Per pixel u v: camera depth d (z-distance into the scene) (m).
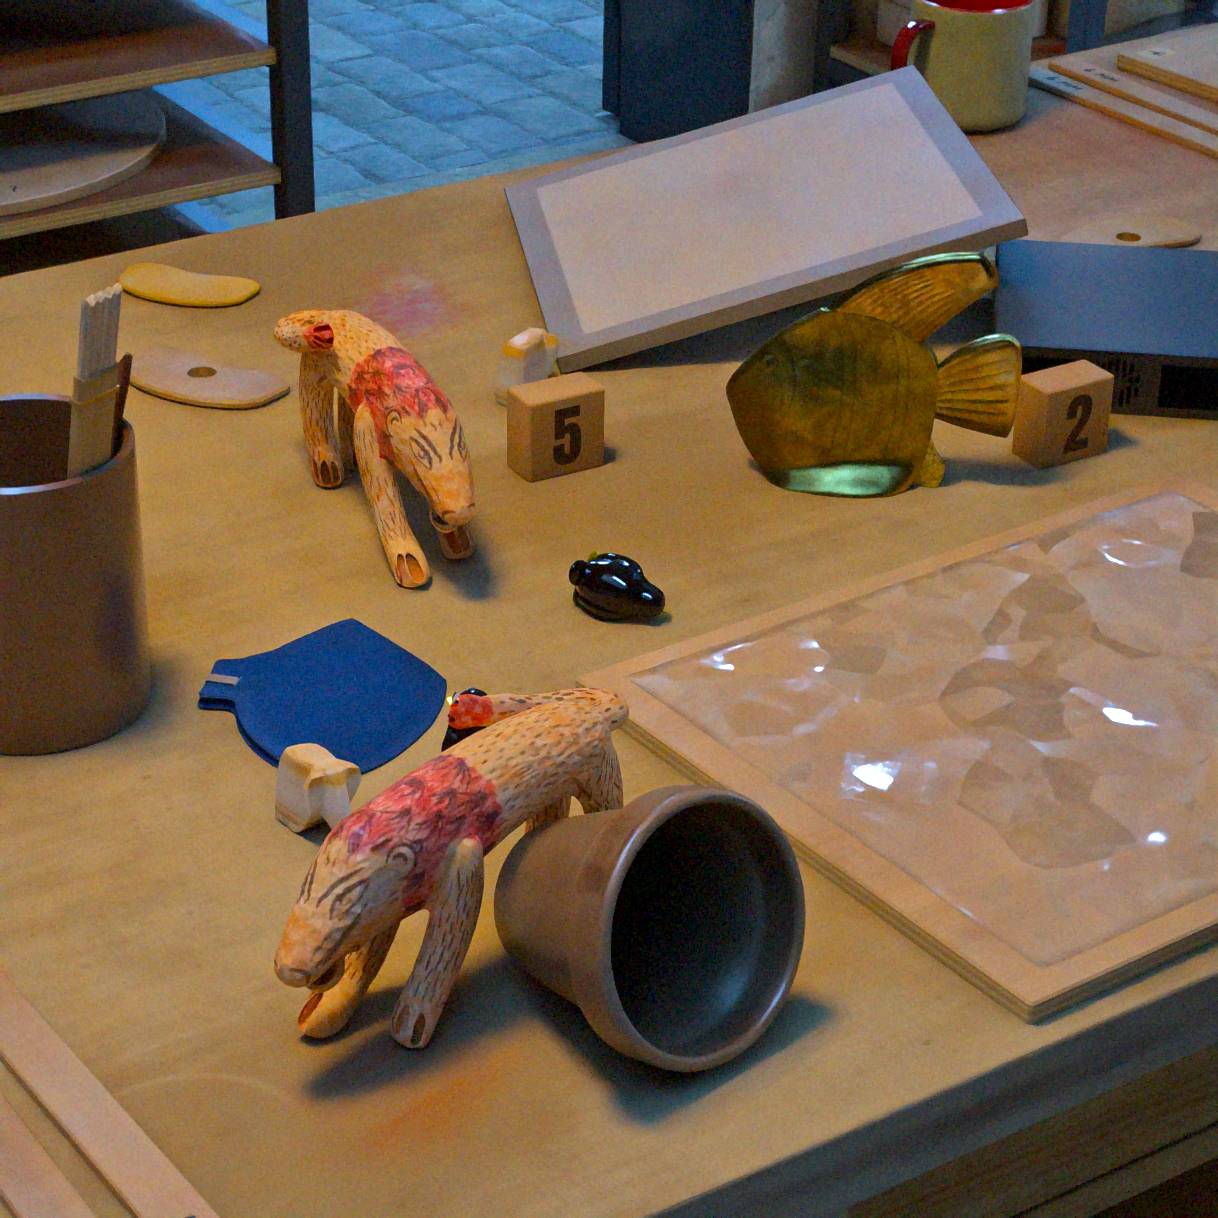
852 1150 1.164
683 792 1.160
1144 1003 1.237
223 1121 1.156
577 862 1.169
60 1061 1.180
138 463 1.678
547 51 4.895
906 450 1.657
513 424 1.664
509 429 1.670
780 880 1.206
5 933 1.266
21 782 1.374
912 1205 1.279
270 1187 1.122
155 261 1.949
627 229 1.933
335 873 1.152
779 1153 1.145
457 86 4.722
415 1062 1.191
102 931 1.269
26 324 1.852
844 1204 1.176
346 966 1.207
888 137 1.952
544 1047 1.202
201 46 3.147
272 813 1.354
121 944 1.261
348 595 1.542
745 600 1.545
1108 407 1.699
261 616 1.520
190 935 1.267
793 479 1.663
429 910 1.192
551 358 1.758
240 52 3.132
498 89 4.708
